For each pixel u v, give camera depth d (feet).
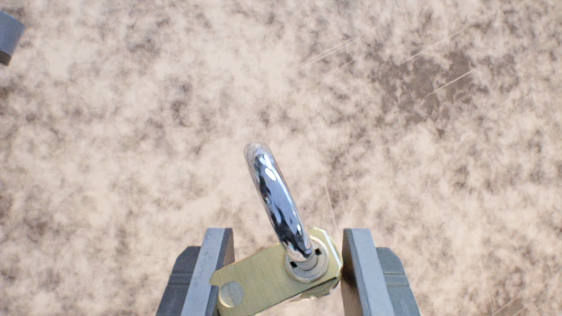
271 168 0.217
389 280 0.331
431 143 0.778
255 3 0.729
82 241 0.640
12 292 0.614
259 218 0.700
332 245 0.335
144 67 0.680
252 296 0.303
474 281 0.774
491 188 0.797
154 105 0.679
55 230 0.633
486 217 0.790
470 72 0.808
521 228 0.804
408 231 0.754
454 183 0.782
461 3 0.817
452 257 0.769
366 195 0.743
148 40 0.685
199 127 0.691
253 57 0.720
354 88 0.755
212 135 0.695
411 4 0.793
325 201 0.726
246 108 0.710
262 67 0.722
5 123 0.631
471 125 0.799
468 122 0.798
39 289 0.622
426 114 0.781
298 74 0.735
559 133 0.841
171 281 0.332
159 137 0.677
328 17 0.755
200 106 0.694
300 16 0.744
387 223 0.747
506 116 0.817
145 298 0.652
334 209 0.729
